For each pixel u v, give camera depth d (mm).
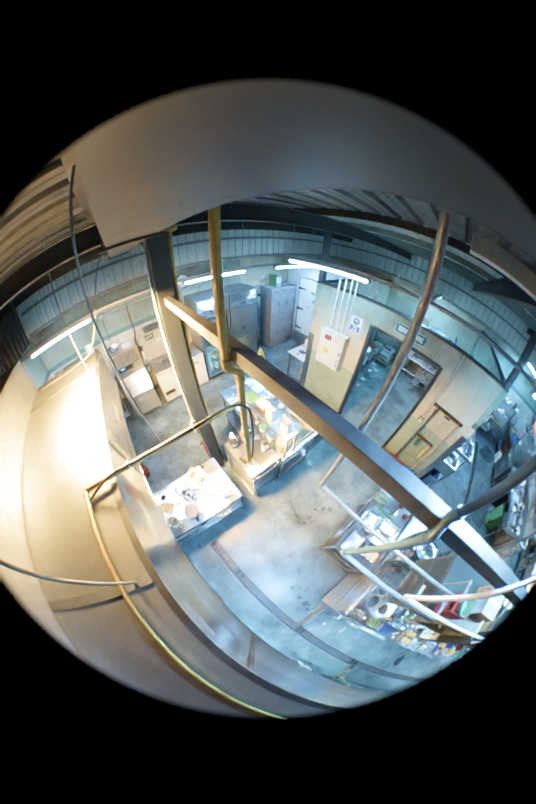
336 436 456
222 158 50
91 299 2302
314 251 5020
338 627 1304
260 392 3233
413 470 2849
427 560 891
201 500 2144
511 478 125
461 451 2368
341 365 3275
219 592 1765
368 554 1537
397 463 381
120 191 54
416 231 892
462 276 2521
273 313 5027
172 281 1127
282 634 1294
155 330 3645
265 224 2909
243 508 2723
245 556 2198
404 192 59
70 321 2192
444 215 114
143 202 99
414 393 4651
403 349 303
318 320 3190
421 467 2680
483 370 1386
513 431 2512
